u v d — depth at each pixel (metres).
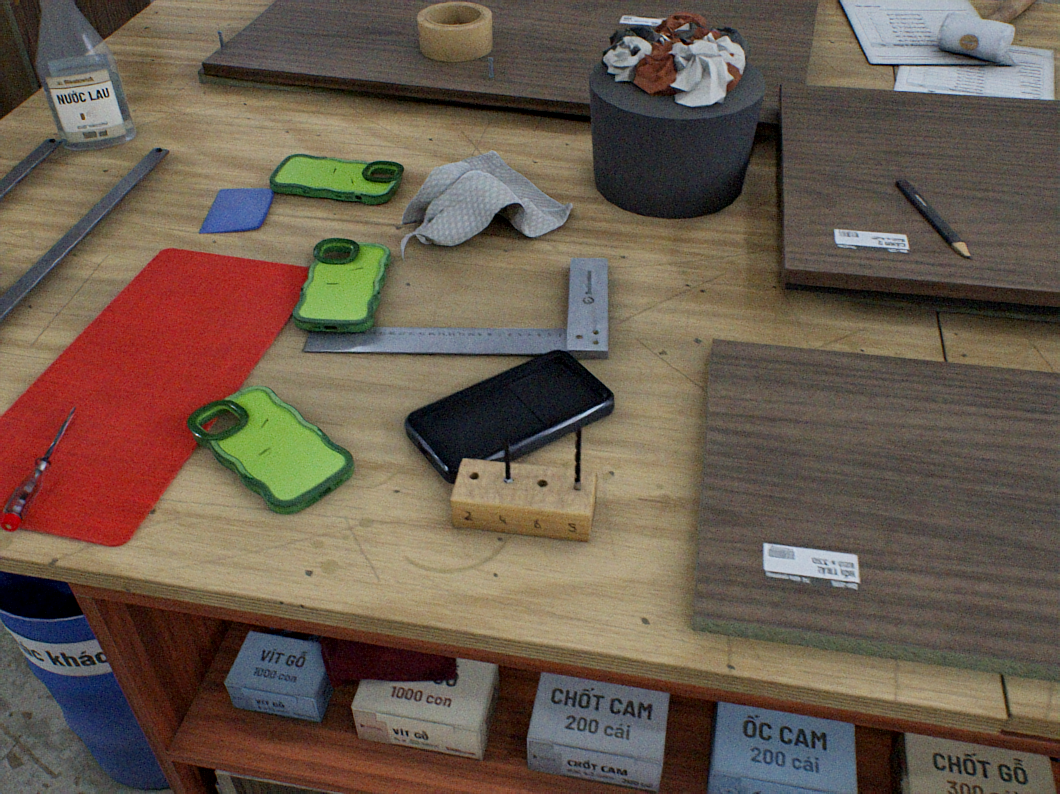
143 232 1.164
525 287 1.069
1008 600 0.732
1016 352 0.974
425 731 1.064
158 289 1.071
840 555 0.766
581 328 0.994
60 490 0.851
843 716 0.804
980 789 0.983
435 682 1.083
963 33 1.459
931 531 0.783
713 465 0.840
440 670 1.093
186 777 1.153
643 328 1.012
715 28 1.133
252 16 1.665
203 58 1.538
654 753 1.017
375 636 0.864
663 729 1.037
